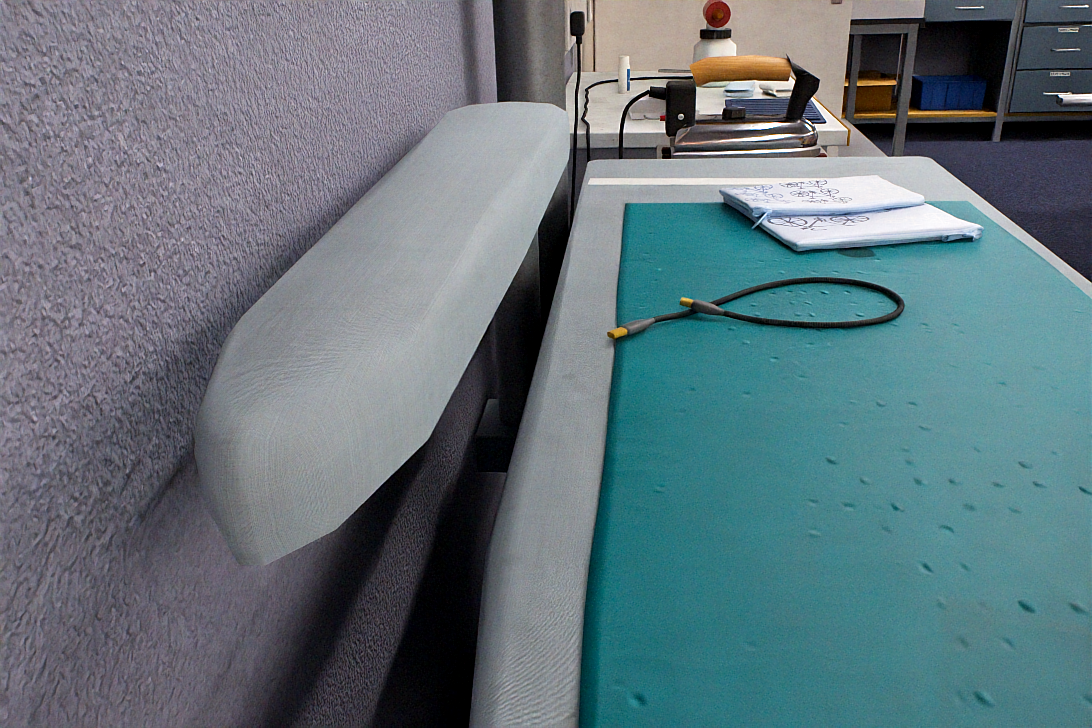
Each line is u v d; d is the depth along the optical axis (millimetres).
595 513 467
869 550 431
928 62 6144
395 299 365
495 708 351
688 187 1082
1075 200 4388
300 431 278
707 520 457
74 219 324
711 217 958
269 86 491
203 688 424
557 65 1046
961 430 532
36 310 304
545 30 1021
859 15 3973
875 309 709
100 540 342
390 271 397
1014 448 512
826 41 3574
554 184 697
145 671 374
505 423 902
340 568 617
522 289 840
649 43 3527
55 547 316
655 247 868
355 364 309
